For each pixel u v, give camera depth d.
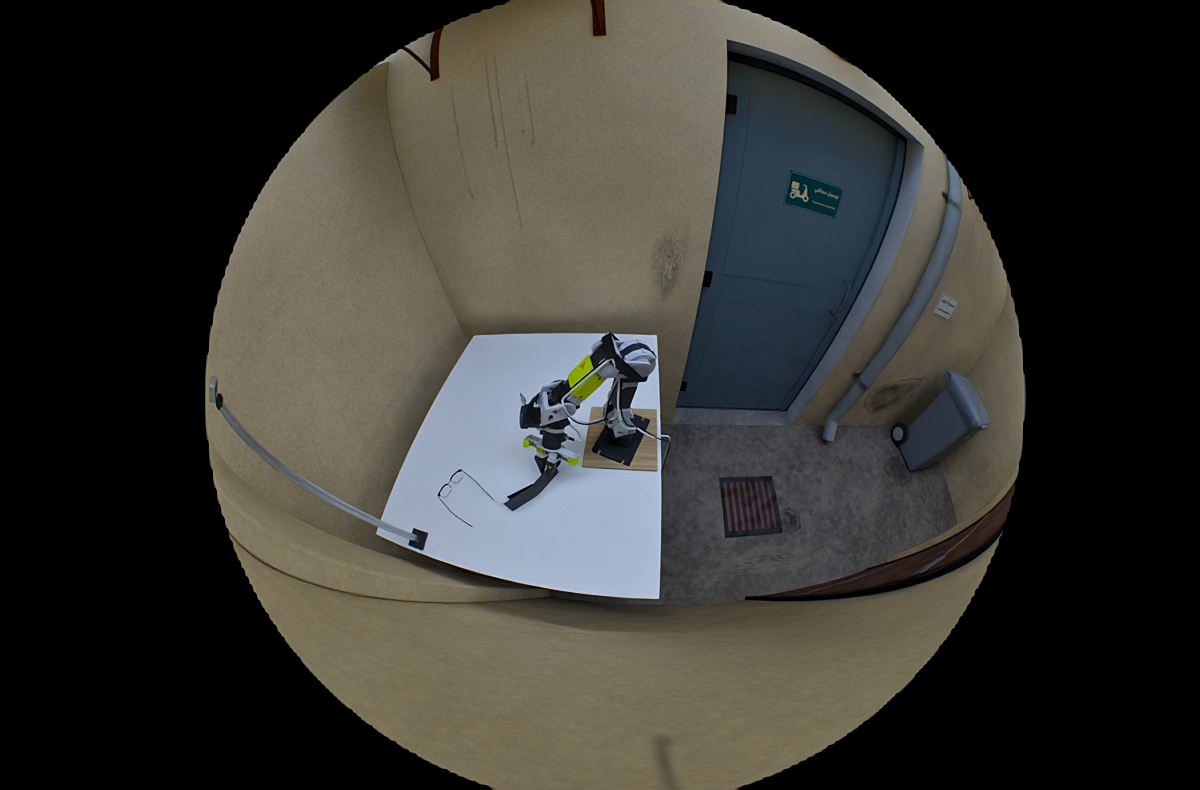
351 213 0.501
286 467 0.249
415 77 0.314
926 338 1.001
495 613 0.482
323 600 0.133
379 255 0.689
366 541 0.650
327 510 0.511
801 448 1.709
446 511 0.694
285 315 0.364
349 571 0.221
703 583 1.219
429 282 1.007
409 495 0.718
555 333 1.222
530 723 0.094
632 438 0.805
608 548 0.641
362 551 0.392
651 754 0.066
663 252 0.967
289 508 0.363
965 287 0.619
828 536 1.280
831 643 0.200
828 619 0.331
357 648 0.094
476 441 0.857
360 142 0.379
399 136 0.517
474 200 0.800
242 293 0.177
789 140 0.615
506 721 0.089
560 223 0.894
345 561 0.226
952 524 0.997
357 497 0.651
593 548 0.641
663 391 1.636
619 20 0.261
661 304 1.162
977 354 0.898
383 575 0.286
